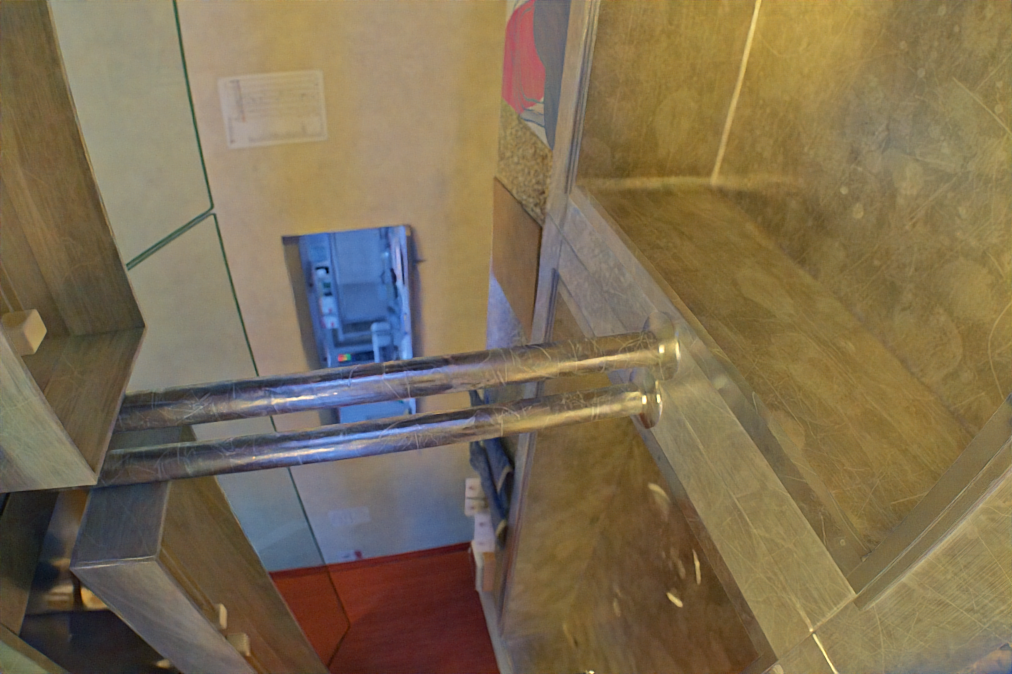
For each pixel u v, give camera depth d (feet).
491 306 4.059
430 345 9.808
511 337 3.581
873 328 1.561
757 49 1.869
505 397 3.948
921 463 1.152
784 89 1.780
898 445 1.196
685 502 1.560
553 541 3.979
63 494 1.554
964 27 1.081
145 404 1.191
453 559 6.075
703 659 2.717
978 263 1.183
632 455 3.415
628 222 1.972
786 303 1.648
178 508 1.863
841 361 1.440
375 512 12.593
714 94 2.023
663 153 2.142
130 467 1.290
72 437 1.045
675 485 1.611
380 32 6.297
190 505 1.870
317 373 1.329
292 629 2.714
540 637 5.191
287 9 5.780
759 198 2.019
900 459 1.160
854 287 1.621
